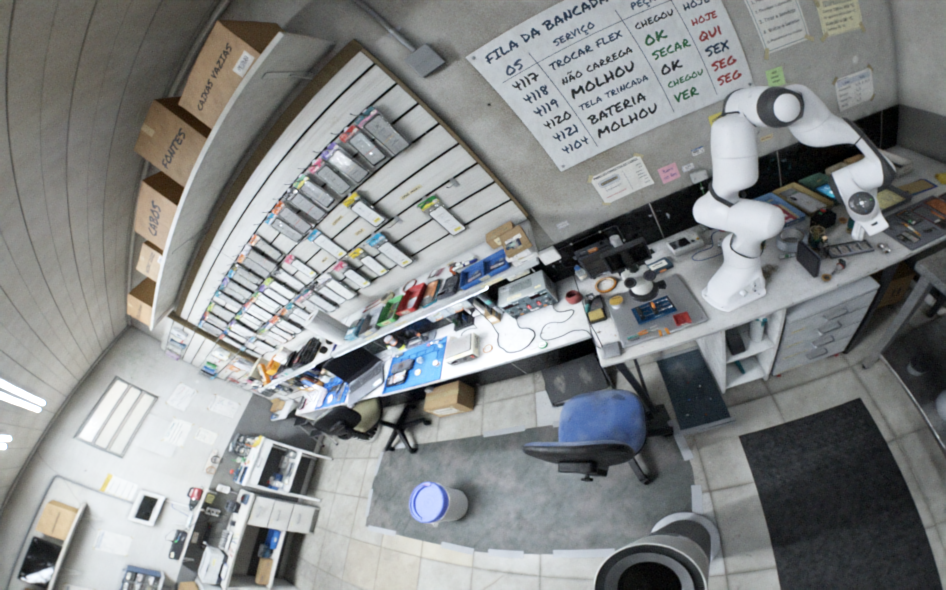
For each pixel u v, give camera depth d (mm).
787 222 766
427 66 676
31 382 838
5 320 521
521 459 1751
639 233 1156
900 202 467
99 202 765
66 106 322
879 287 595
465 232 1214
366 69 690
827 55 403
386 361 1924
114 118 518
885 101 421
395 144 887
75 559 813
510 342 1340
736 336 982
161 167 705
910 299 481
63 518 877
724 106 477
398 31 601
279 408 2912
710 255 955
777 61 492
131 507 1435
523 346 1274
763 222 528
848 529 516
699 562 396
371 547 1842
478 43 634
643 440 1051
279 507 2190
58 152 408
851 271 556
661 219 1086
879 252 504
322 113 817
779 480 840
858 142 336
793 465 838
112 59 329
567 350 1915
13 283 503
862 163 380
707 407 1279
